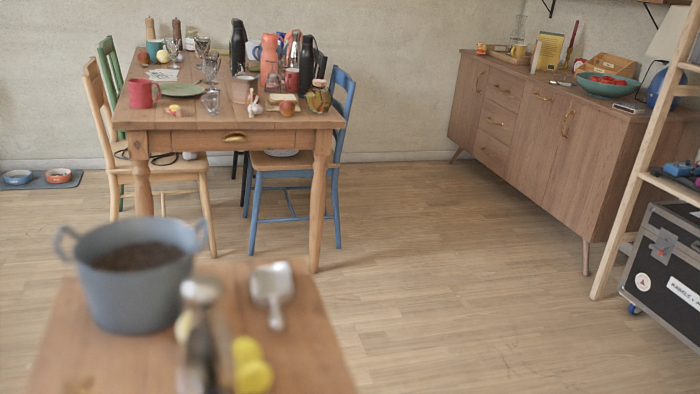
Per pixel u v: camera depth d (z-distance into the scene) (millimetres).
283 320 875
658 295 2131
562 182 2658
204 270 1040
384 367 1913
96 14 2903
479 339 2103
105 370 786
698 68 1888
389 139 3758
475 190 3475
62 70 2975
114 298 806
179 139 1974
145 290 809
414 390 1825
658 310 2135
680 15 2200
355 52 3409
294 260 1101
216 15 3076
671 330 2083
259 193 2394
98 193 2962
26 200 2817
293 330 901
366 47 3415
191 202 2961
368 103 3590
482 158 3363
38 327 1952
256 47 2765
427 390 1831
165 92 2175
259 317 924
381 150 3779
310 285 1024
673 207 2119
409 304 2271
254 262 1081
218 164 3461
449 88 3718
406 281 2430
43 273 2251
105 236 916
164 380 777
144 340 849
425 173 3672
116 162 2224
